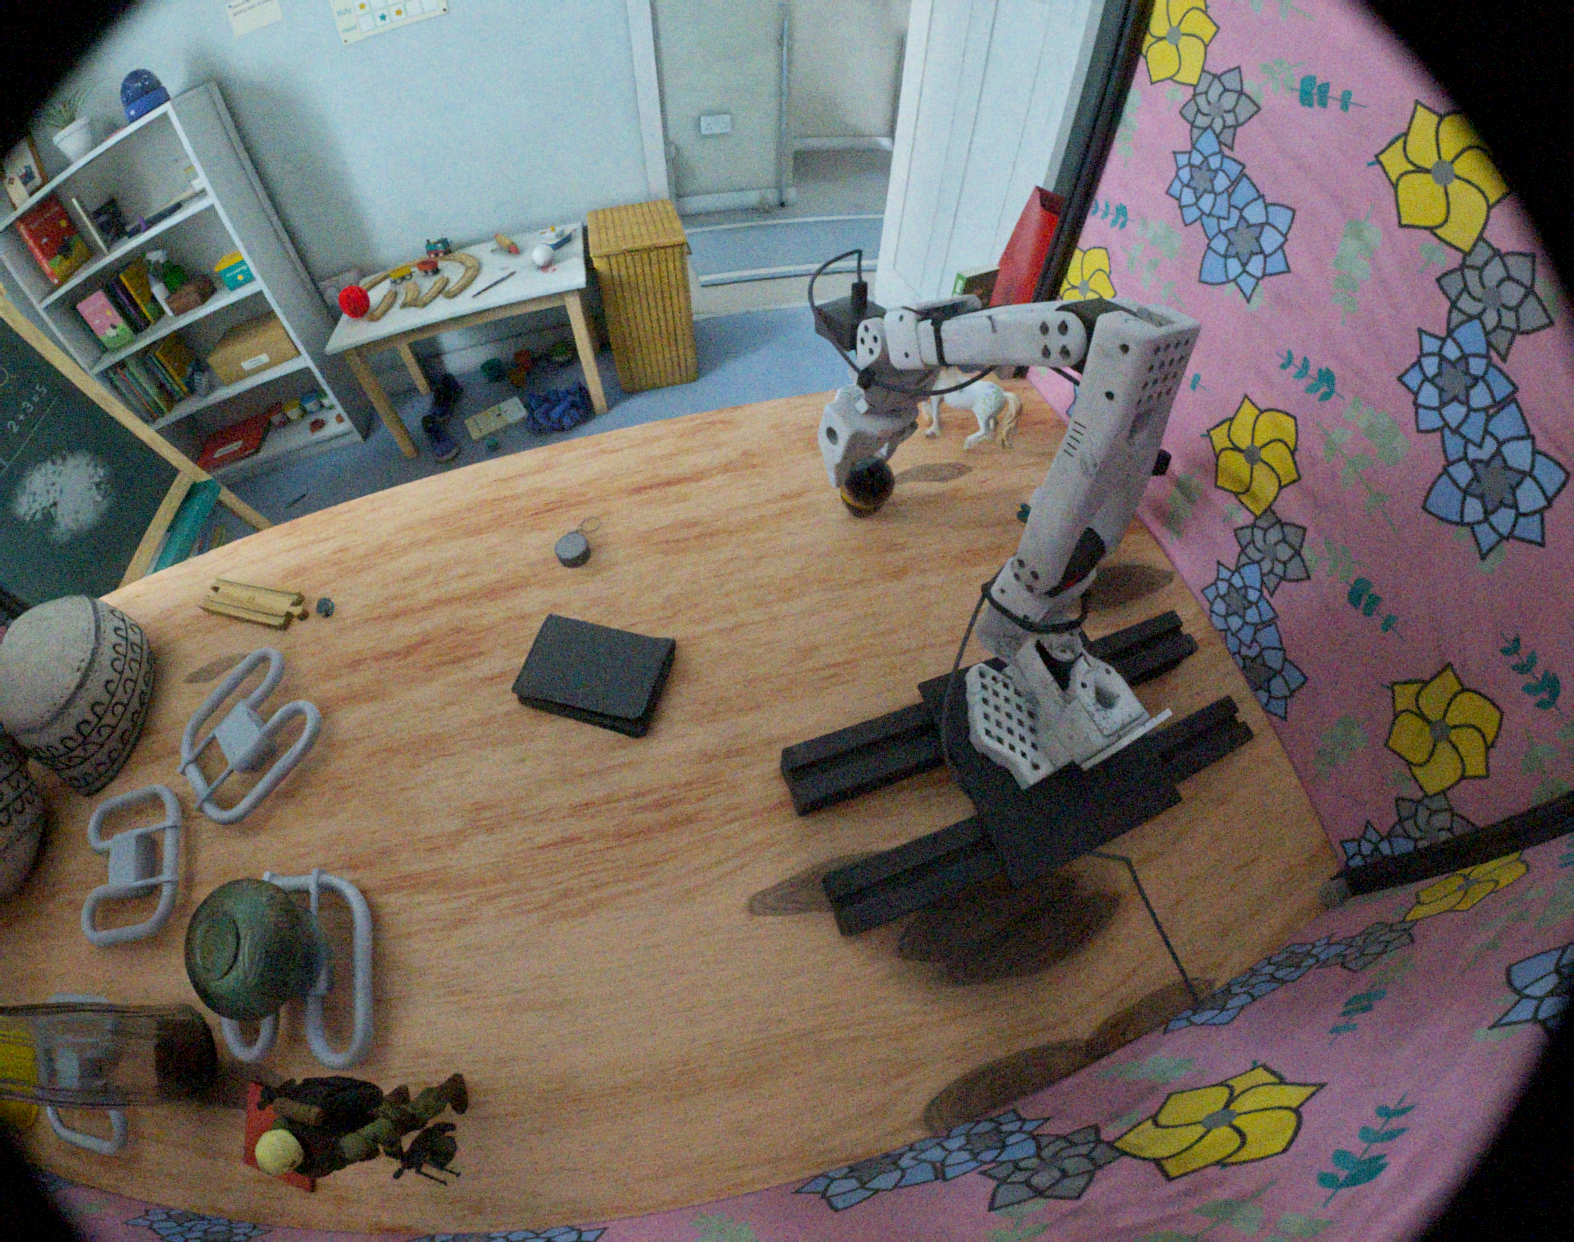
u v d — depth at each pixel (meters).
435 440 1.608
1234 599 0.418
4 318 0.523
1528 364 0.138
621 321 1.526
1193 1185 0.134
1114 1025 0.302
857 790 0.371
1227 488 0.398
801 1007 0.320
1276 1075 0.171
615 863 0.365
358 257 1.393
